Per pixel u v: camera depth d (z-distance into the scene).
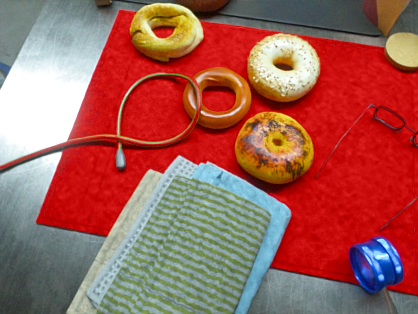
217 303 0.442
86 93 0.617
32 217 0.536
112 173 0.559
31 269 0.506
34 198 0.547
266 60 0.595
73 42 0.667
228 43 0.658
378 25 0.668
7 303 0.488
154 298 0.437
